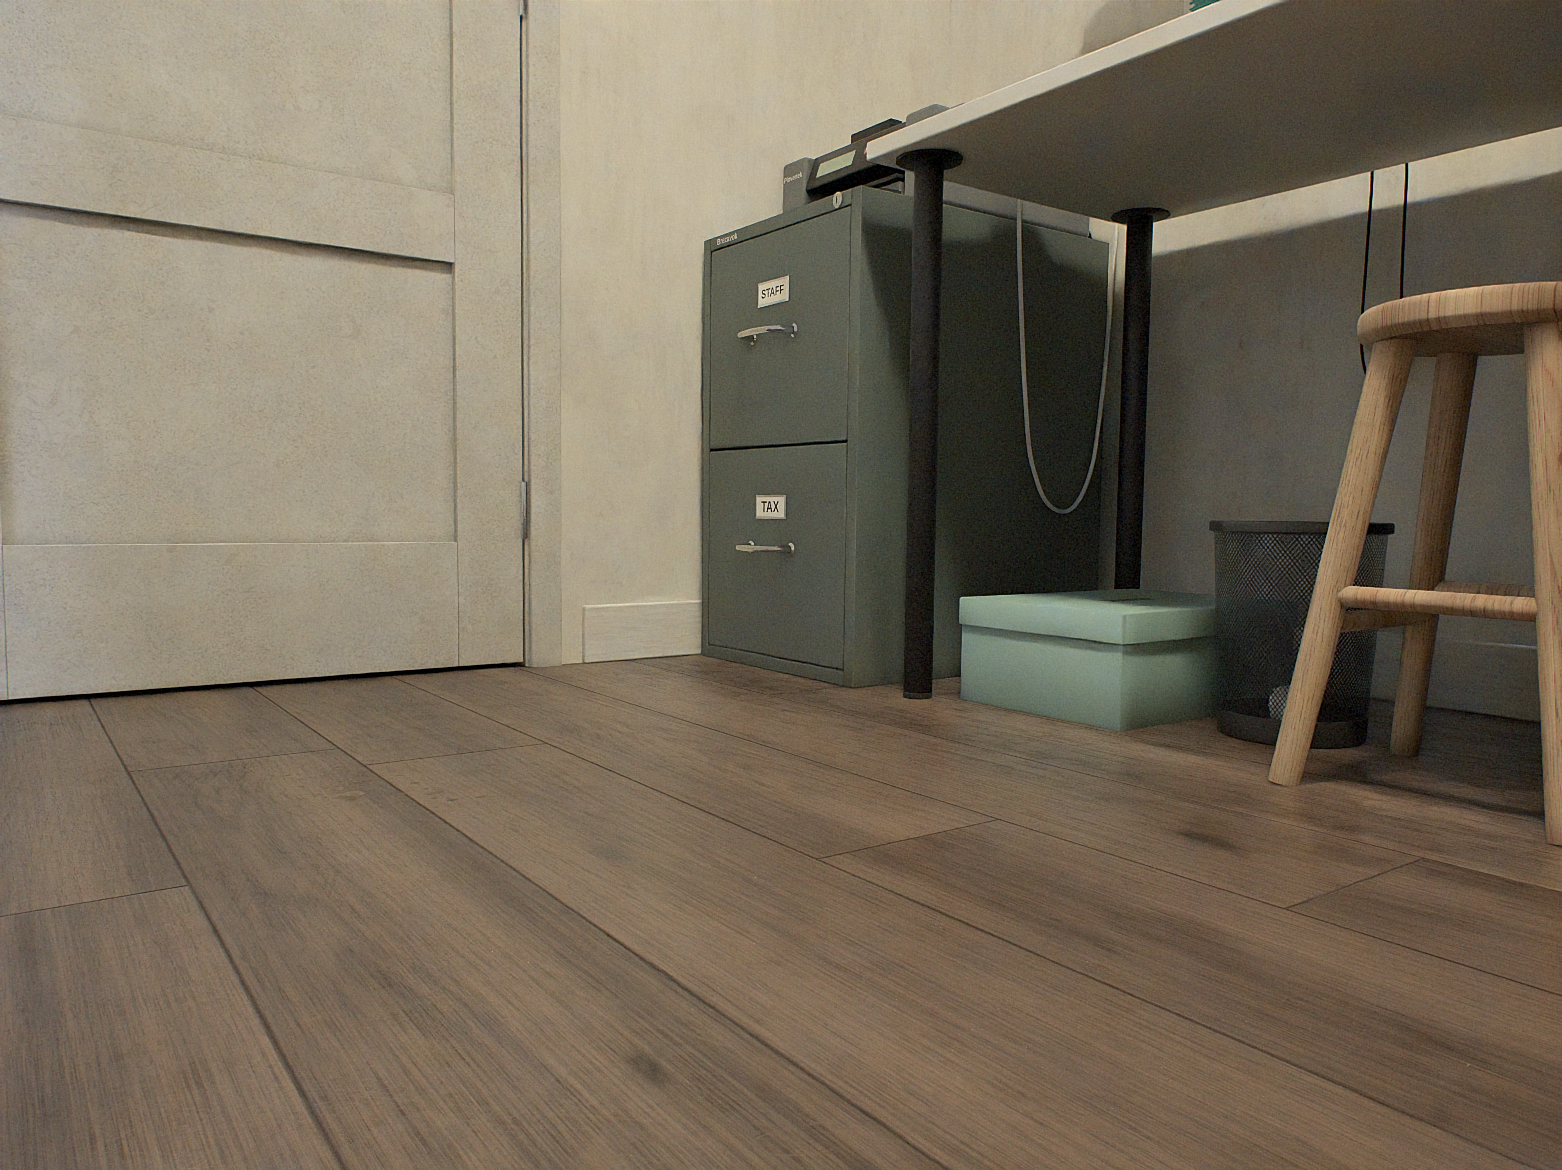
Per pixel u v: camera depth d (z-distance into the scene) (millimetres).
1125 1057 528
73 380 1418
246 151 1516
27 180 1365
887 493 1623
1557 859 843
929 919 703
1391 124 1335
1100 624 1329
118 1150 442
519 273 1738
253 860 802
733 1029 551
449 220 1669
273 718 1331
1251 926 698
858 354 1575
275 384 1557
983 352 1718
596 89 1790
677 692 1556
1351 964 641
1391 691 1553
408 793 994
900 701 1505
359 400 1624
